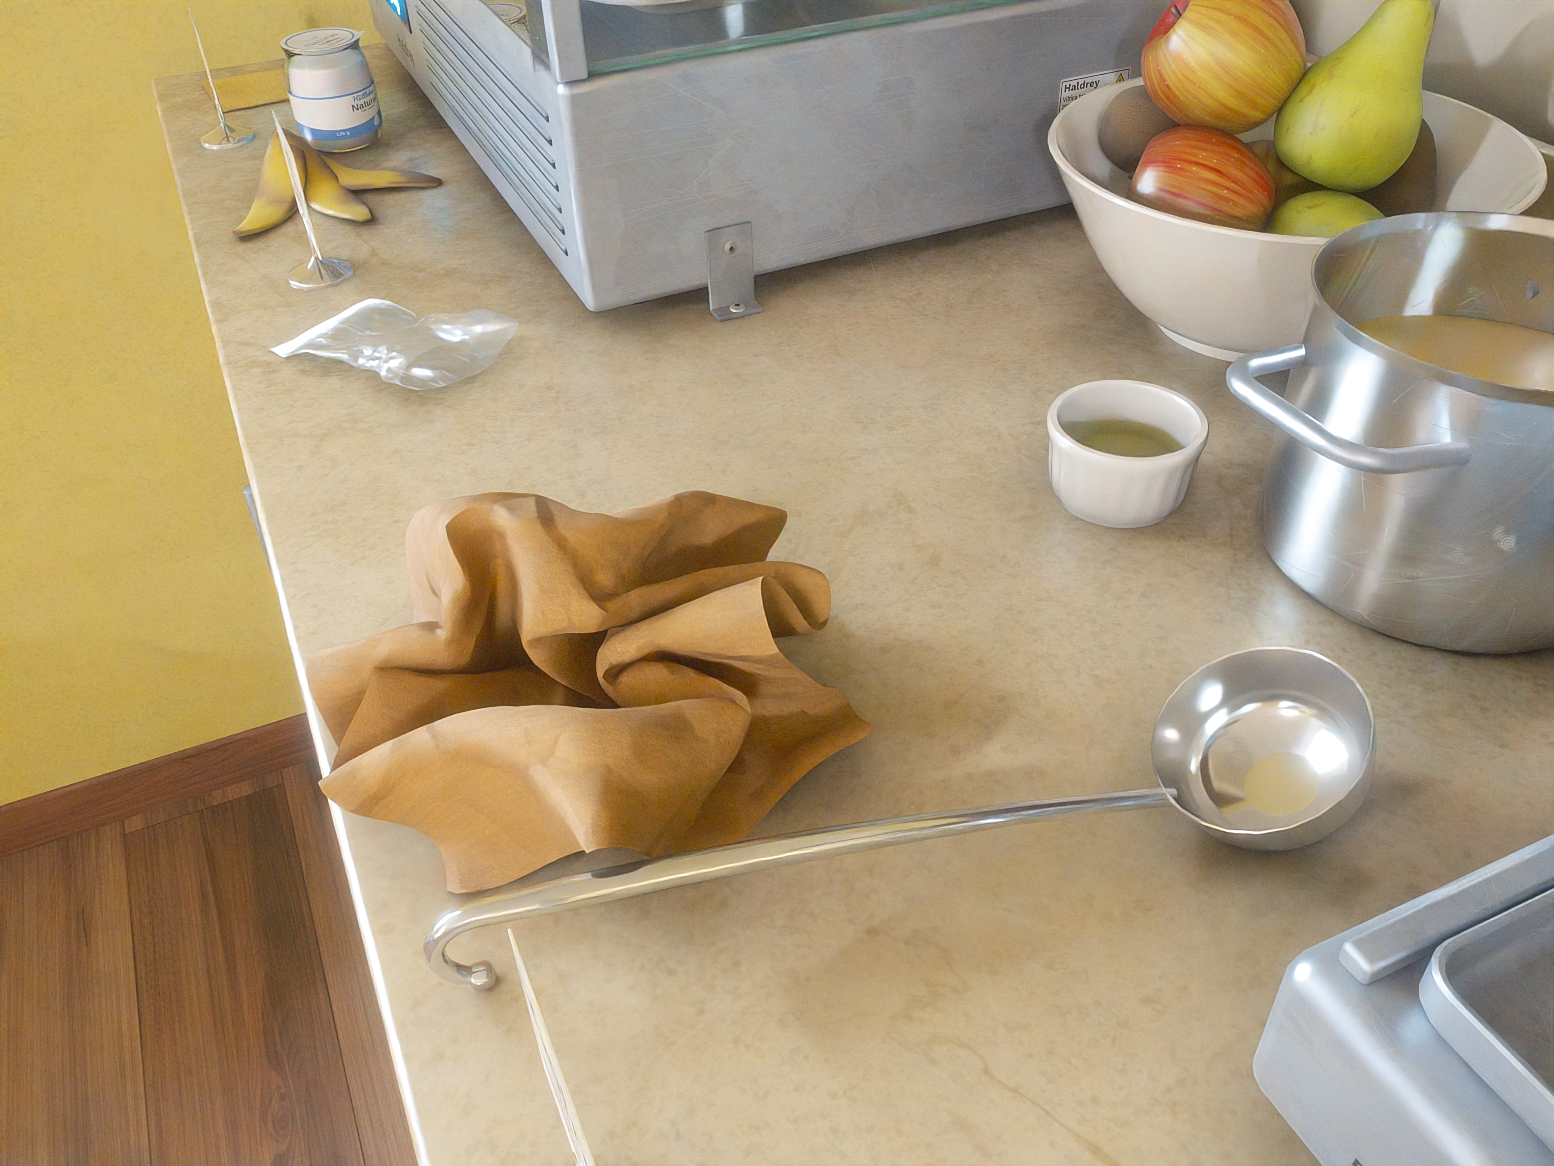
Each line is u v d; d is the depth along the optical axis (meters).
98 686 1.523
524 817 0.428
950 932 0.417
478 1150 0.366
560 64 0.639
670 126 0.680
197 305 1.323
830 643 0.527
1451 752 0.470
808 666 0.517
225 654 1.570
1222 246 0.593
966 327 0.730
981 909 0.424
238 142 0.989
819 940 0.416
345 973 1.449
